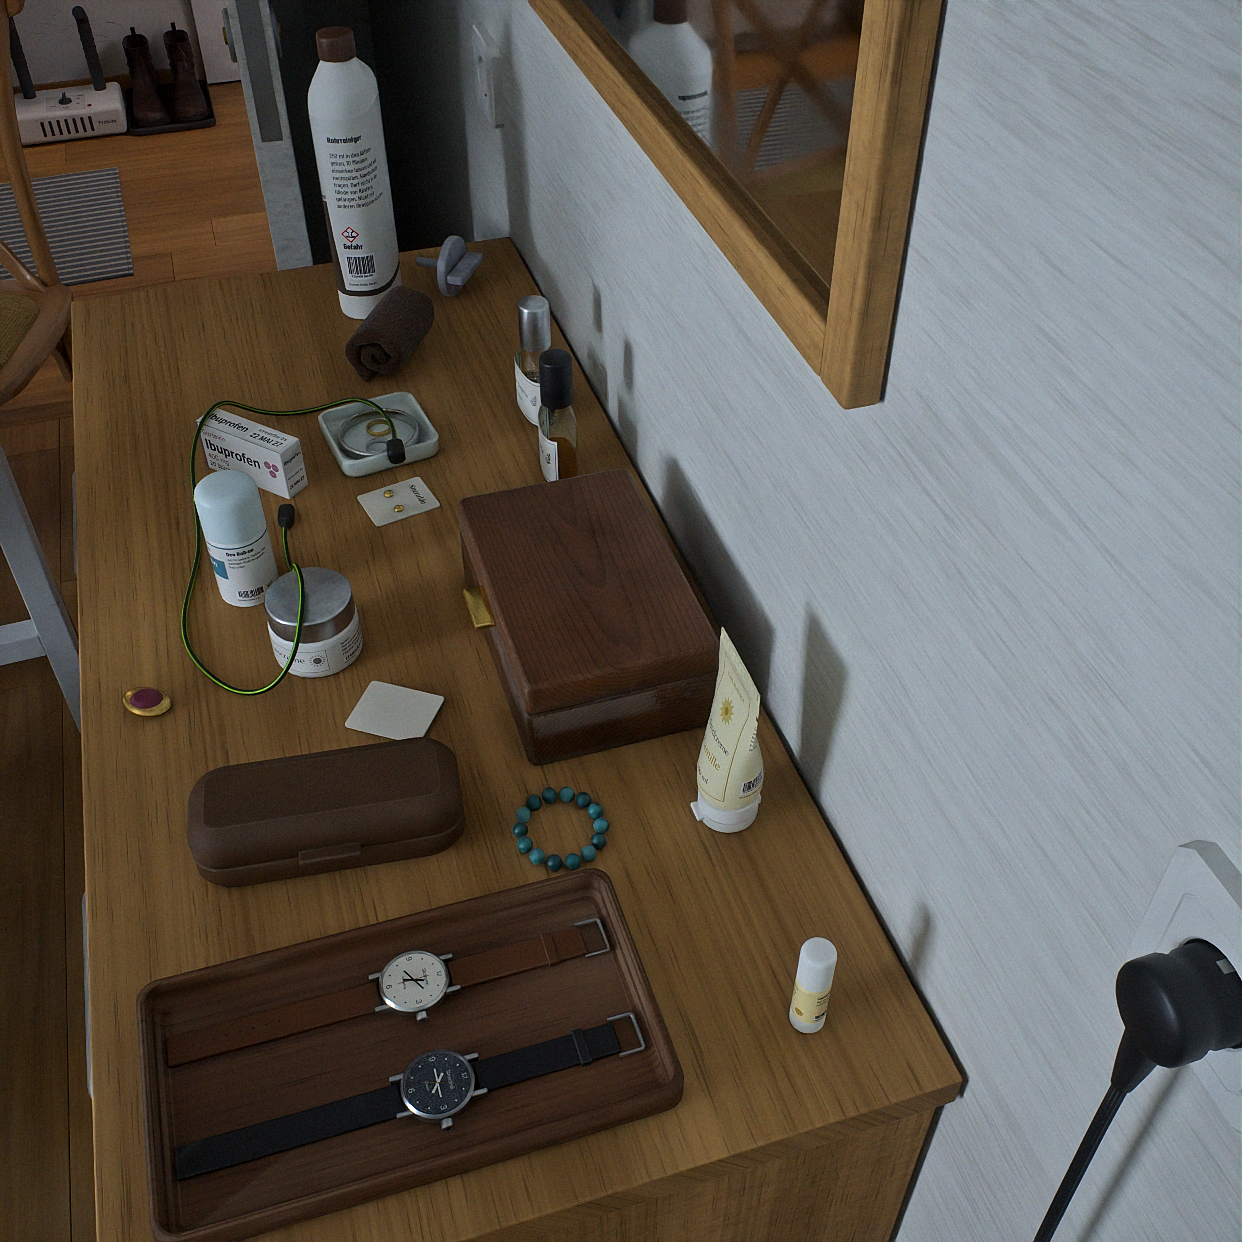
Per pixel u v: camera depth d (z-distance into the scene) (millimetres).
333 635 897
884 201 556
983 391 543
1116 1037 549
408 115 1940
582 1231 703
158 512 1050
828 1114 687
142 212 3163
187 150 3419
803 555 779
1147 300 431
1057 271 476
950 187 534
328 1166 660
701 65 736
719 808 807
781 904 782
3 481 1613
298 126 2200
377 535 1030
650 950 759
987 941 649
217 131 3506
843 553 720
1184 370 421
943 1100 711
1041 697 550
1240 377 397
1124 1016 462
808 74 609
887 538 662
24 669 2040
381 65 2111
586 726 845
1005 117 486
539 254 1290
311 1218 640
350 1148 667
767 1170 726
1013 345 514
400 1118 672
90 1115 1515
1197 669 447
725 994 738
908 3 500
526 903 769
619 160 967
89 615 962
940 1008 723
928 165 547
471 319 1266
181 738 875
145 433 1128
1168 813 480
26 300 1972
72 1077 1549
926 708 660
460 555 1012
